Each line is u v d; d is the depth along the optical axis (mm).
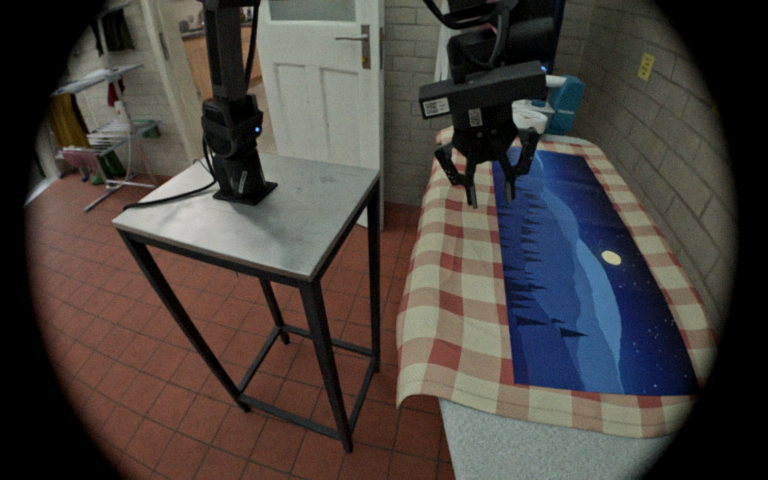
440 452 973
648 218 495
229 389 939
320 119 1631
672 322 334
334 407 724
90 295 1458
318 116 1628
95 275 1571
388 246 1771
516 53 312
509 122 377
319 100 1565
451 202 533
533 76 278
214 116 462
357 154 1633
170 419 1026
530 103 838
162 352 1237
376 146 1523
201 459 931
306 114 1678
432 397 1120
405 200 2090
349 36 1217
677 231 665
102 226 1922
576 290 379
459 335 332
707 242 557
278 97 1716
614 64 1038
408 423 1049
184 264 1653
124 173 2443
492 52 321
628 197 546
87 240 1806
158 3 1644
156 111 2083
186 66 2007
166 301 664
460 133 397
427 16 1416
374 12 1168
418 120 1742
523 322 345
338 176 647
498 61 302
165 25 1745
